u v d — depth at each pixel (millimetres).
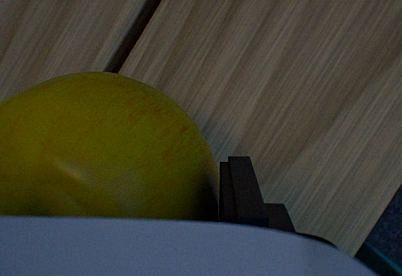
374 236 963
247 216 79
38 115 98
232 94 185
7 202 99
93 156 92
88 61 193
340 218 180
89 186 91
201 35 187
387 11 178
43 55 195
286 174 182
